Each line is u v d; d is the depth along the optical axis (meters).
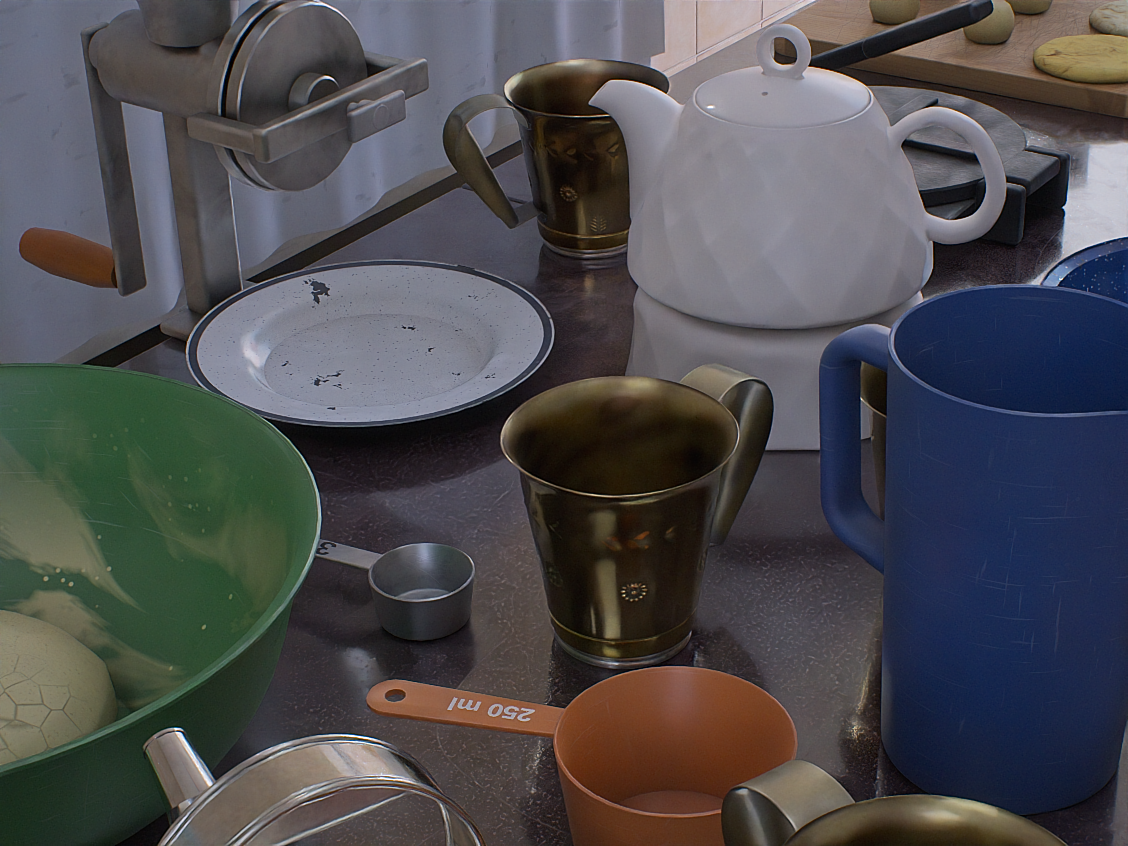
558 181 1.222
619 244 1.250
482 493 1.014
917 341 0.782
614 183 1.221
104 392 0.899
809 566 0.948
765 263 0.998
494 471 1.032
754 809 0.667
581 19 1.807
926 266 1.042
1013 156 1.278
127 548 0.904
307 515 0.793
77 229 1.392
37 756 0.663
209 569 0.879
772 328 1.009
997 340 0.799
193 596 0.880
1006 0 1.579
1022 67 1.473
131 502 0.905
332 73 1.090
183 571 0.888
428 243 1.279
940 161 1.275
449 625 0.903
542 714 0.765
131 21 1.122
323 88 1.068
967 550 0.737
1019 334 0.798
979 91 1.484
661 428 0.901
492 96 1.215
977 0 1.234
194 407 0.878
